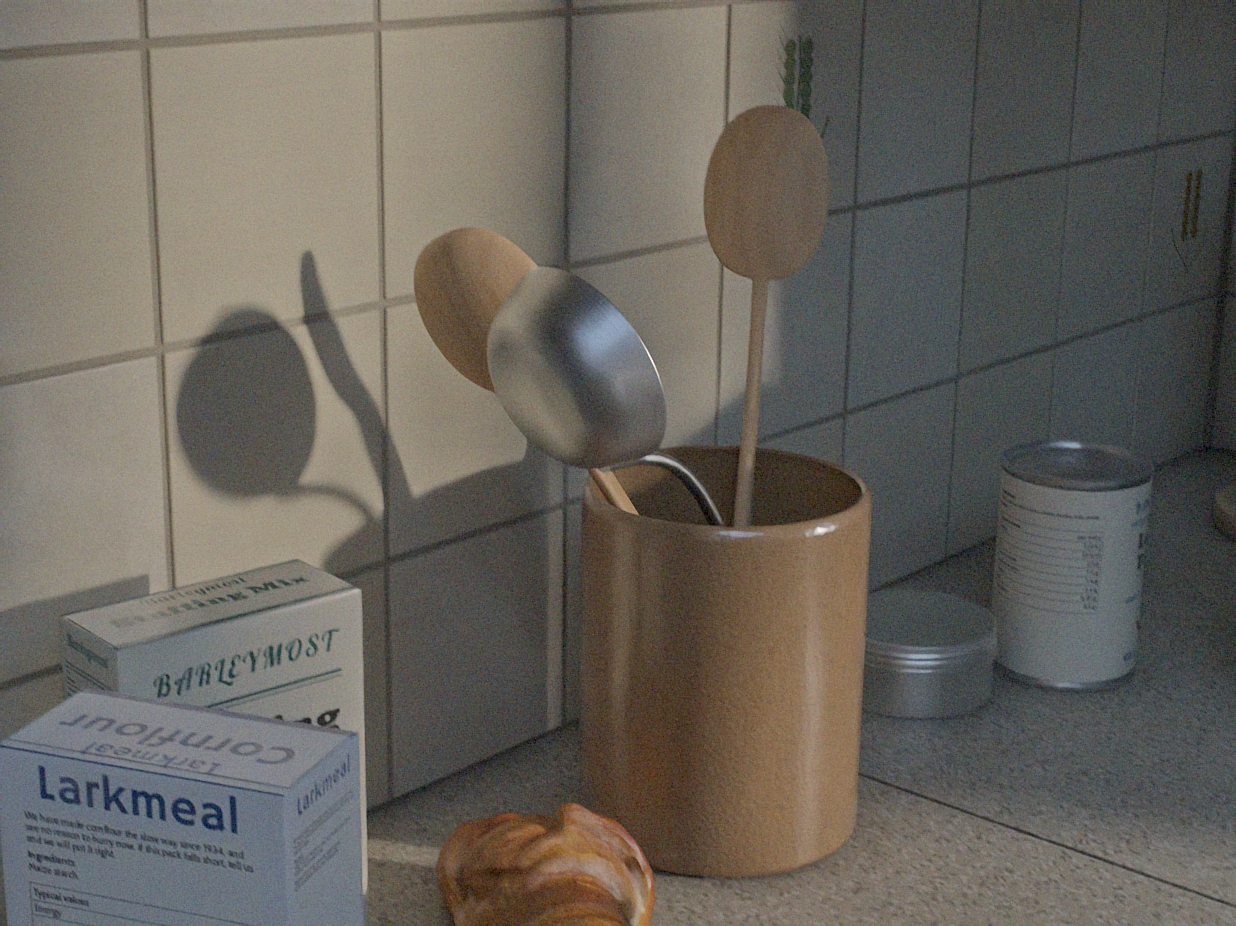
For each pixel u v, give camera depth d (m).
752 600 0.820
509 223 0.903
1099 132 1.277
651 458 0.809
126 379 0.766
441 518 0.907
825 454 1.121
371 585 0.883
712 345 1.028
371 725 0.900
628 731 0.851
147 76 0.749
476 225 0.888
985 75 1.167
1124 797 0.937
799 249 0.902
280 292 0.814
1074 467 1.056
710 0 0.977
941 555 1.235
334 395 0.845
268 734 0.623
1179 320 1.412
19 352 0.730
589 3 0.913
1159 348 1.398
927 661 1.007
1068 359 1.305
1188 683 1.066
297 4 0.792
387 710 0.908
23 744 0.614
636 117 0.952
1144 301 1.369
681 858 0.854
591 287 0.749
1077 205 1.275
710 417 1.038
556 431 0.763
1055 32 1.215
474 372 0.828
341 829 0.621
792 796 0.851
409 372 0.875
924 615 1.047
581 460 0.770
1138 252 1.348
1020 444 1.082
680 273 0.998
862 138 1.089
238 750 0.611
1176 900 0.846
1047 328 1.277
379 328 0.857
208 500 0.807
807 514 0.917
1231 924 0.828
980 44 1.157
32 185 0.721
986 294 1.215
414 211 0.859
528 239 0.914
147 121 0.753
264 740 0.618
